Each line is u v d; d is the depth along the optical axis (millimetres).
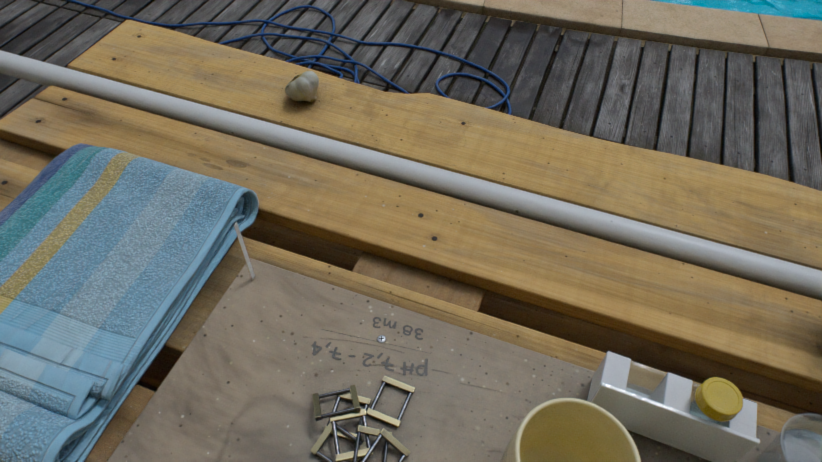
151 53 855
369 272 636
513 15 2293
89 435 484
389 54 2123
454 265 616
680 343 571
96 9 2284
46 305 540
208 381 511
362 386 511
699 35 2187
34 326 525
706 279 610
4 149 750
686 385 463
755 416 448
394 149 731
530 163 719
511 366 526
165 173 638
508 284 603
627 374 468
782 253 634
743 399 456
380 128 756
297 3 2340
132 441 476
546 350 554
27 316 532
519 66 2095
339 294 572
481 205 682
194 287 583
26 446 444
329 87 810
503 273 611
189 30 2203
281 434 482
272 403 499
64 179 638
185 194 625
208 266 604
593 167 716
